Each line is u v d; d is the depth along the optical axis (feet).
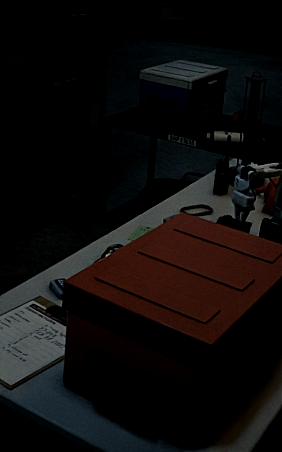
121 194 15.947
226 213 7.528
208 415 3.977
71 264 6.273
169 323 3.870
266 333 4.498
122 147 19.316
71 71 14.422
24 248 13.114
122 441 4.039
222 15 51.882
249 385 4.528
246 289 4.264
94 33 39.356
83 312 4.262
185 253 4.736
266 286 4.304
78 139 14.291
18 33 38.184
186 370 3.822
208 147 10.878
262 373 4.723
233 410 4.328
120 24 43.565
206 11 53.843
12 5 12.764
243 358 4.221
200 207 7.670
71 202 14.642
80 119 14.575
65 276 6.052
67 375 4.493
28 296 5.696
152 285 4.266
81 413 4.289
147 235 4.999
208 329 3.814
